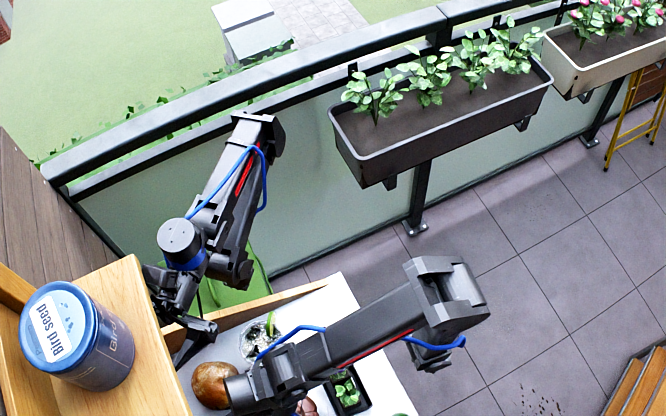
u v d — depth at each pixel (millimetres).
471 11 1172
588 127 2191
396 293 608
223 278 953
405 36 1150
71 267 936
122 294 652
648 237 2033
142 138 1035
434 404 1768
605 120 2209
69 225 1025
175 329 912
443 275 639
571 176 2205
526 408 1732
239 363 987
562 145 2290
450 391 1788
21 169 848
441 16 1159
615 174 2200
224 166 897
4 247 664
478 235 2088
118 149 1024
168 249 739
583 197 2149
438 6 1180
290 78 1102
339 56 1113
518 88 1269
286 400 678
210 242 823
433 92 1167
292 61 1101
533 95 1261
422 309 580
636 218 2083
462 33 1268
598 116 2123
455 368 1829
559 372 1787
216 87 1076
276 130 982
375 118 1200
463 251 2057
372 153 1186
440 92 1192
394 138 1204
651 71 1826
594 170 2216
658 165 2215
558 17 1331
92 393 585
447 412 1750
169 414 572
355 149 1193
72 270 934
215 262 950
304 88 1192
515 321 1901
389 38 1134
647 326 1838
